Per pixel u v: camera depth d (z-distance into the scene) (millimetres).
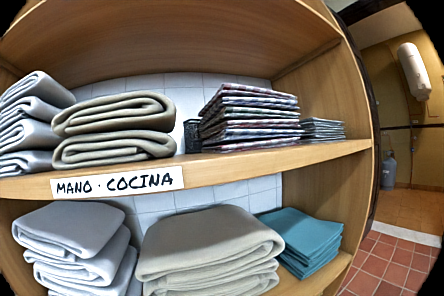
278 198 650
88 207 289
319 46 313
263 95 210
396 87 894
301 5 172
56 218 191
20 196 51
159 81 482
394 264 248
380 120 1362
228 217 355
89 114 162
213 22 260
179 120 510
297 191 551
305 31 261
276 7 197
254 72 547
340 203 350
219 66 489
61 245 132
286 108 229
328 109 372
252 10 217
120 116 174
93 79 372
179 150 512
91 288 144
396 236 431
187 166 108
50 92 155
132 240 456
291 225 445
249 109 203
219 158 115
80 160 155
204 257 222
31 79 100
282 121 221
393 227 539
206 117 287
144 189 95
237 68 511
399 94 877
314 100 419
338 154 171
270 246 264
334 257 298
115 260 215
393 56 716
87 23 144
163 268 197
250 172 123
